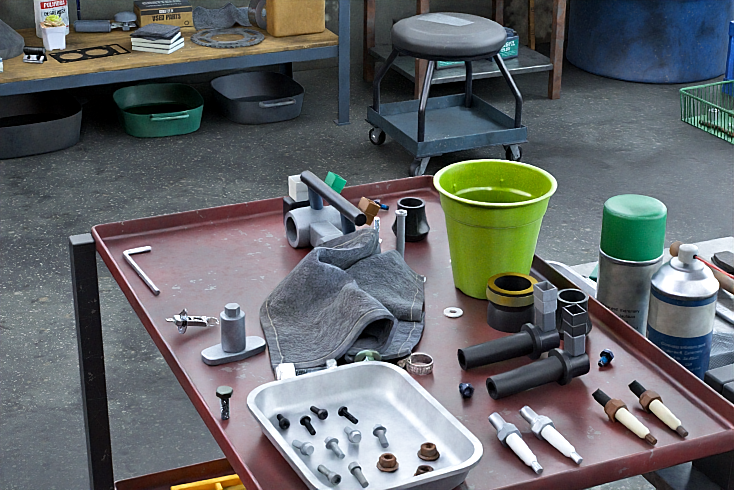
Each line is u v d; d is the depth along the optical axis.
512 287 1.316
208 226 1.514
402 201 1.486
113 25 4.243
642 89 4.621
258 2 4.213
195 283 1.383
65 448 2.580
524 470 1.082
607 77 4.740
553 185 1.330
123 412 2.701
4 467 2.519
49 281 3.235
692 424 1.146
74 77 3.870
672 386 1.203
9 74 3.833
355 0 4.751
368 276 1.339
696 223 3.584
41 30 4.154
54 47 4.046
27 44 4.108
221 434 1.098
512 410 1.164
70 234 3.484
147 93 4.364
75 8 4.372
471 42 3.738
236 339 1.233
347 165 3.944
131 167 3.916
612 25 4.661
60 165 3.927
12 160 3.961
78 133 4.081
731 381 1.285
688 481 1.319
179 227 1.506
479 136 3.842
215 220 1.521
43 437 2.614
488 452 1.105
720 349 1.549
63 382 2.805
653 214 1.363
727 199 3.737
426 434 1.120
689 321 1.317
